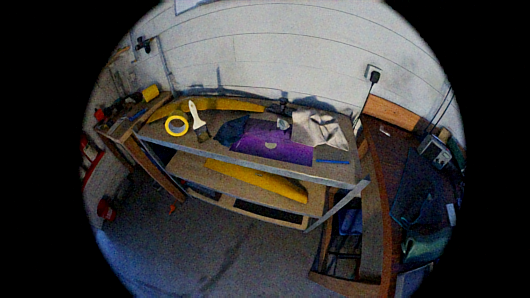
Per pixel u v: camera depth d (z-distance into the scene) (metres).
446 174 0.370
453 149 0.364
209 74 0.679
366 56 0.416
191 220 1.095
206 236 1.020
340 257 0.921
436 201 0.286
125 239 0.822
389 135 0.509
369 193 0.554
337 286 0.426
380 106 0.548
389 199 0.323
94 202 0.723
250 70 0.625
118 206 1.034
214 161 0.862
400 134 0.532
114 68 0.624
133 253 0.761
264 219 1.034
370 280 0.312
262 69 0.609
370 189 0.553
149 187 1.262
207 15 0.397
